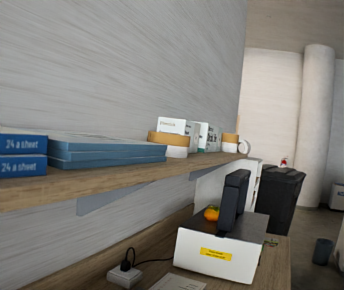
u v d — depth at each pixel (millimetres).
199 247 1006
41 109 595
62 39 609
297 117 7237
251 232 1045
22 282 574
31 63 538
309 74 6345
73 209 751
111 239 961
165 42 1121
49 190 262
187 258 1023
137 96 991
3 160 236
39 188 248
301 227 4830
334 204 6371
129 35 873
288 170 2873
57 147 345
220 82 2039
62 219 710
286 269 1096
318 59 6142
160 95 1159
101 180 346
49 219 662
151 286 885
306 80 6448
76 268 750
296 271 2913
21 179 251
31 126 574
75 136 472
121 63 863
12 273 544
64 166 340
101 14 720
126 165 473
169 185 1401
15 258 553
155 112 1141
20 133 263
